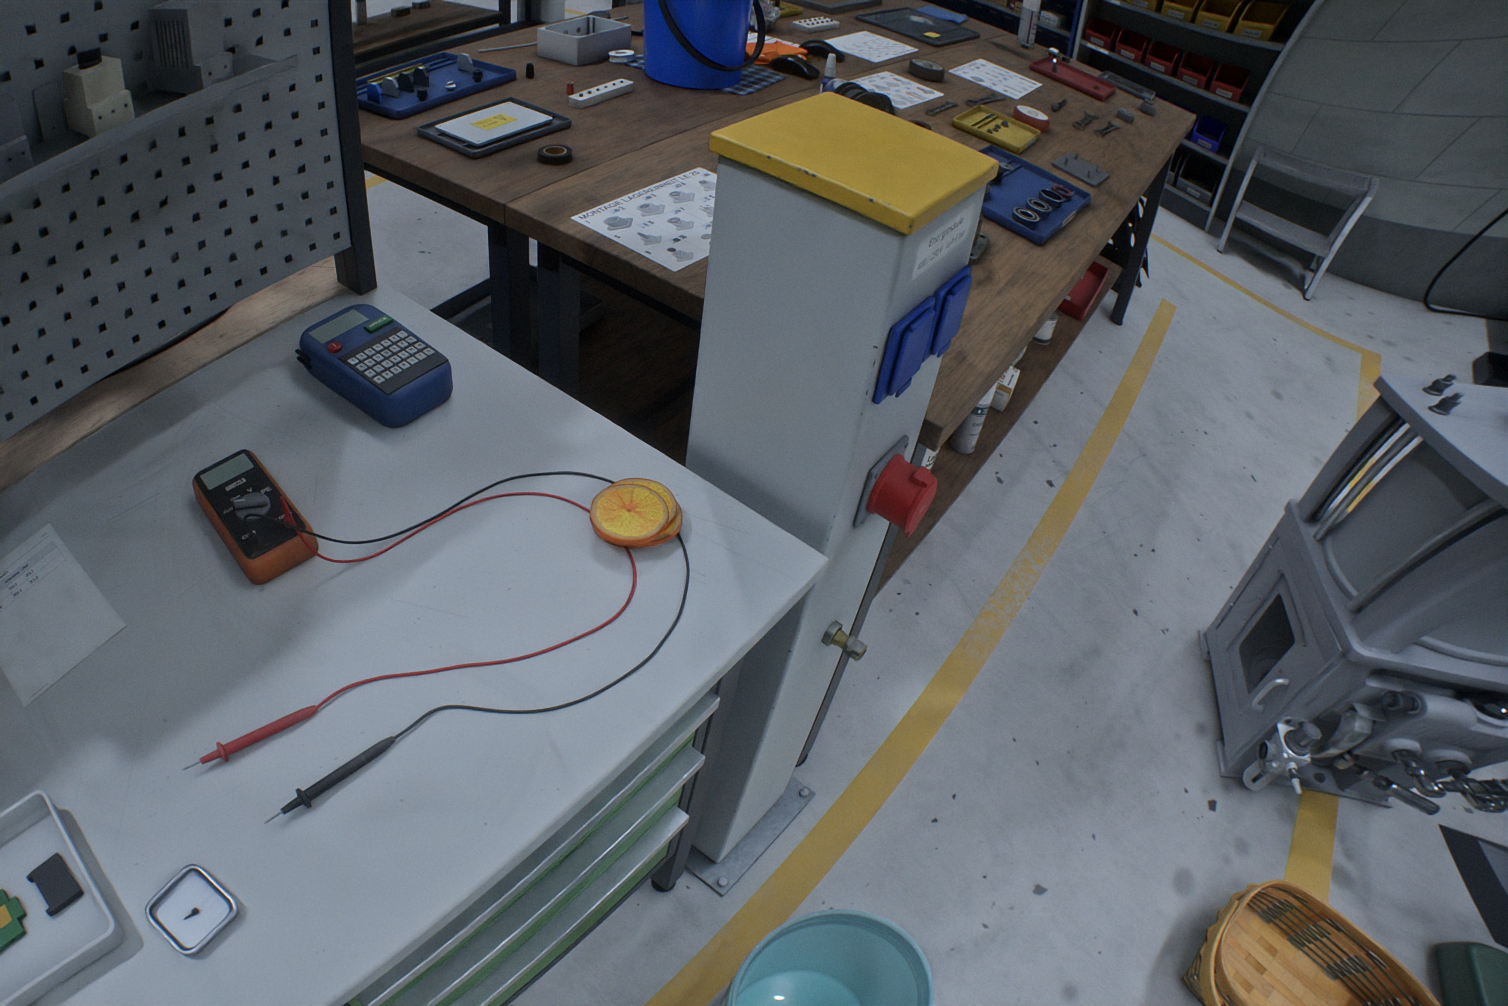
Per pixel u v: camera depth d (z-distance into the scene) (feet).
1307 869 4.649
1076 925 4.546
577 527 3.045
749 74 6.213
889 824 5.221
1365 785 4.928
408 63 6.137
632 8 7.622
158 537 2.956
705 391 3.119
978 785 5.384
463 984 3.104
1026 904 4.710
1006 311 4.005
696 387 3.142
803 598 3.301
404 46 14.035
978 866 4.952
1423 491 3.969
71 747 2.325
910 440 3.277
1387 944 4.353
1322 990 4.133
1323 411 8.606
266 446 3.299
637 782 2.937
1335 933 4.131
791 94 5.985
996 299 4.077
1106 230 4.841
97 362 3.128
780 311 2.699
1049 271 4.344
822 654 3.969
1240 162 11.873
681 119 5.471
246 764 2.359
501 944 2.861
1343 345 9.840
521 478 3.204
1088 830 5.044
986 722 5.738
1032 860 4.937
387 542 2.977
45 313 2.829
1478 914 4.527
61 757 2.295
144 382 3.582
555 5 15.120
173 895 2.023
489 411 3.458
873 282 2.401
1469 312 10.710
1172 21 10.673
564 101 5.657
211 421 3.399
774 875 5.001
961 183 2.369
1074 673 5.998
